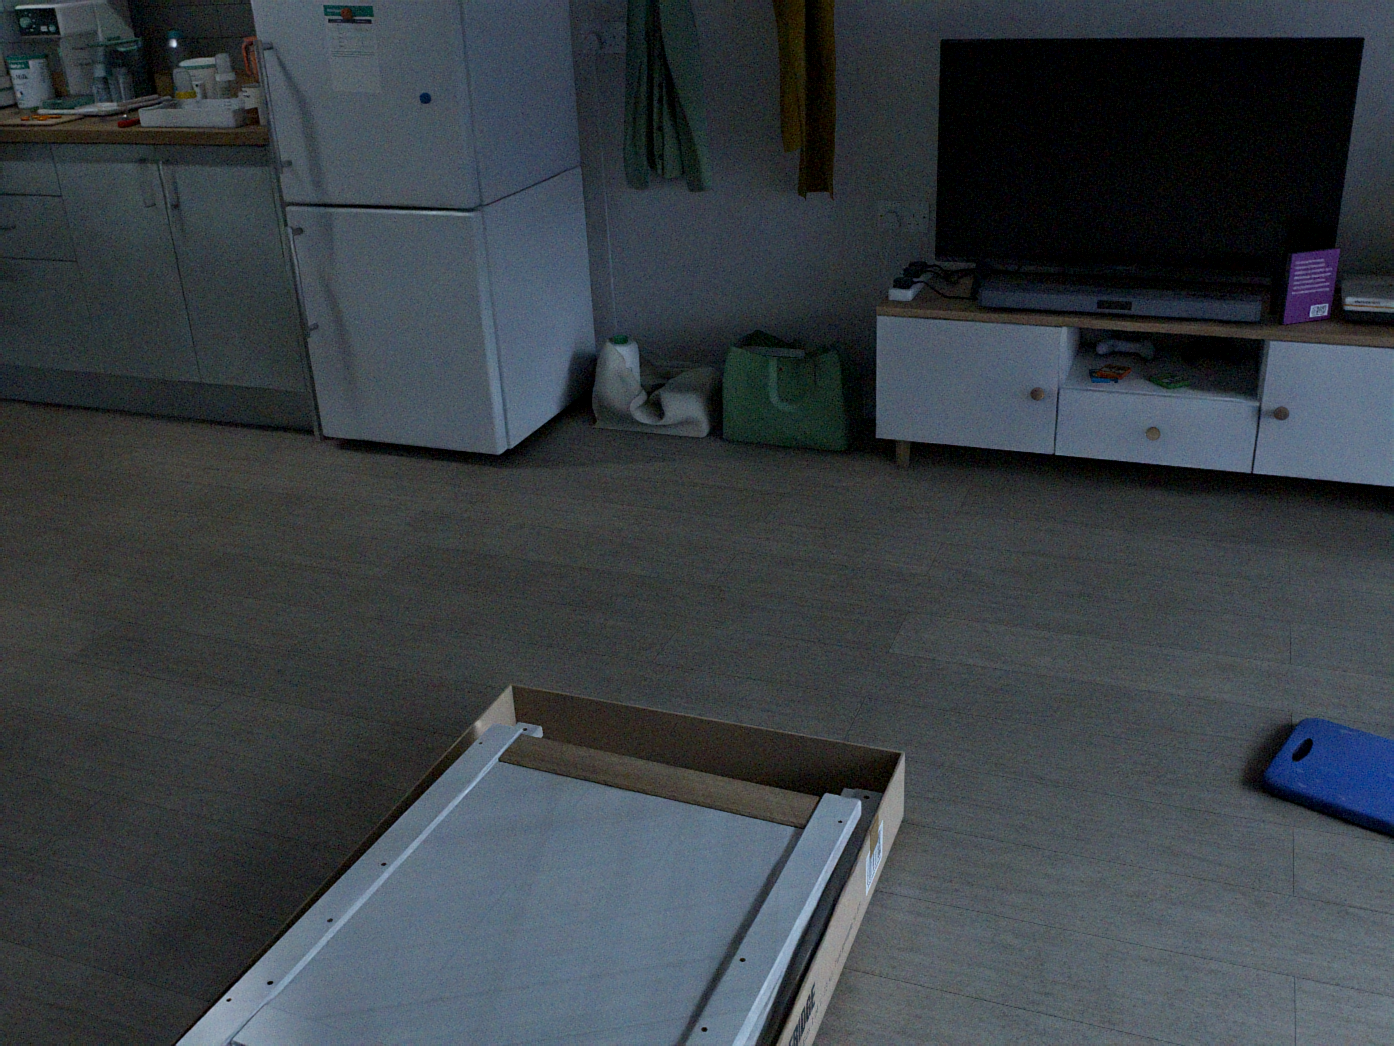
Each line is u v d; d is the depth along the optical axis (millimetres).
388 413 3854
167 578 3254
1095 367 3493
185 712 2695
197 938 2090
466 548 3331
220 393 4223
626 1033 1694
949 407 3489
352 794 2418
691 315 4116
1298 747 2380
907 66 3590
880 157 3714
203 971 2023
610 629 2926
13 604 3165
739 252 3977
